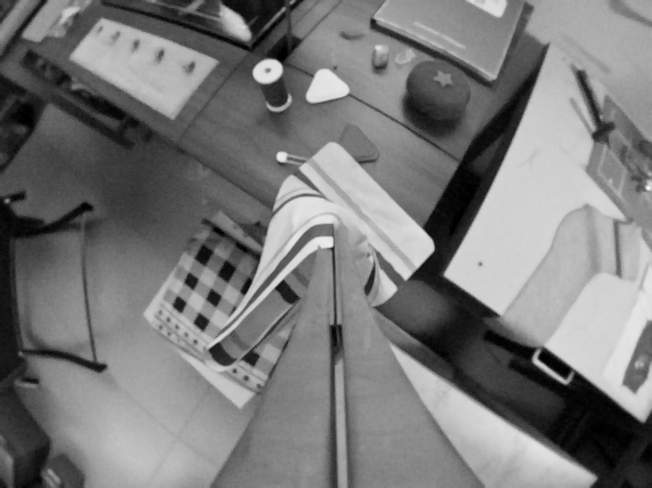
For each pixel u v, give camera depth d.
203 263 0.590
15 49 0.424
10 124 1.008
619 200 0.305
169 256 1.070
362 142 0.286
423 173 0.285
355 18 0.308
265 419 0.068
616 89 0.324
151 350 1.037
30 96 1.239
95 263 1.086
